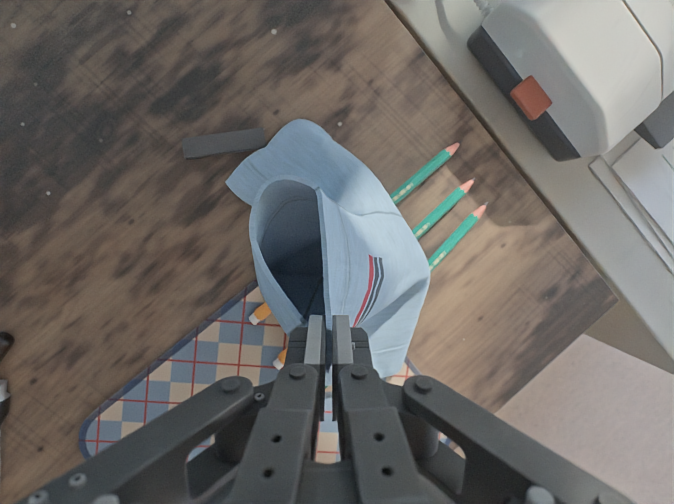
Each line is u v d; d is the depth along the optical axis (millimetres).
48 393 264
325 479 84
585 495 80
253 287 267
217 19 255
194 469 107
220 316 267
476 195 281
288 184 174
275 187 174
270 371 273
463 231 272
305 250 252
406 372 283
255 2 256
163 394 267
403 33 267
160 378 266
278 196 181
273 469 79
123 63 252
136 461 86
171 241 263
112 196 258
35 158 251
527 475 85
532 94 251
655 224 313
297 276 244
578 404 1120
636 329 346
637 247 318
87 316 262
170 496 92
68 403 266
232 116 261
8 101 247
